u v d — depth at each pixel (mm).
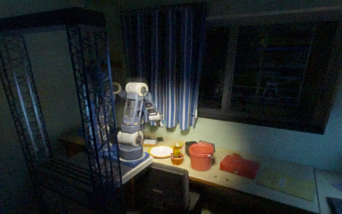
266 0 1405
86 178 1023
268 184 1378
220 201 2131
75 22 654
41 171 1095
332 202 1202
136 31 1752
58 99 2090
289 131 1606
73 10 642
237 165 1493
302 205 1194
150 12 1829
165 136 2196
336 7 1288
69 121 2246
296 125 1650
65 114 2189
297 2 1331
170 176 1383
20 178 1915
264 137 1713
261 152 1766
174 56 1712
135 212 1983
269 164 1638
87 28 685
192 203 1572
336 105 1411
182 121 1850
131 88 1181
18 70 1736
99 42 2216
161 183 1452
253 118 1826
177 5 1606
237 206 2051
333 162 1532
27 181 1976
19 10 1663
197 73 1706
